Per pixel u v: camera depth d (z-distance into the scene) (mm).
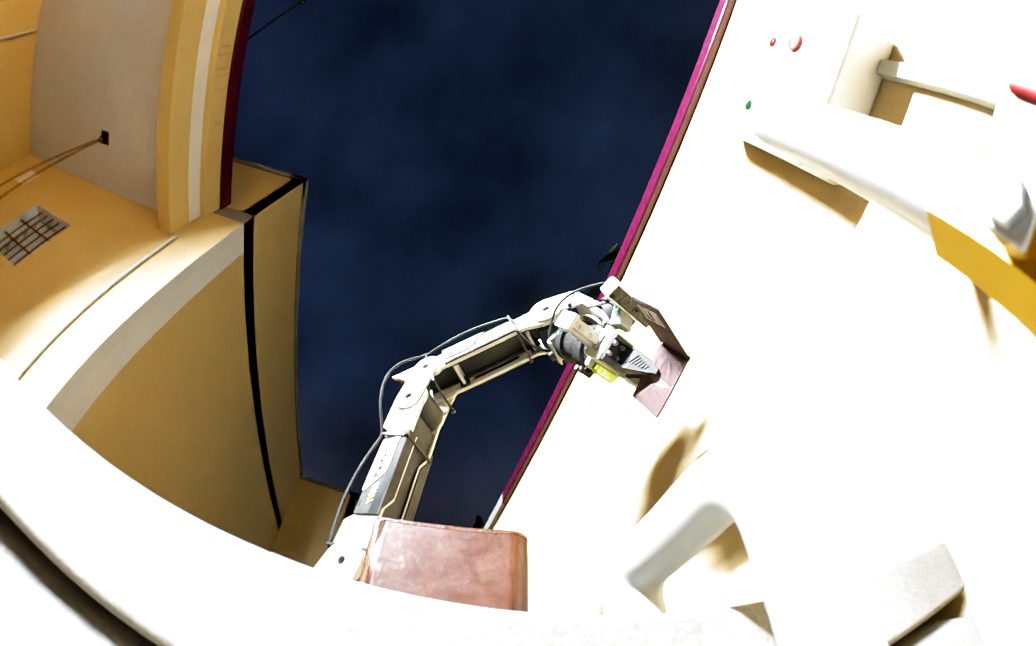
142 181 2159
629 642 113
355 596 104
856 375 346
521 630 111
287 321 3815
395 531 192
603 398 965
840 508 300
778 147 176
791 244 504
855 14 352
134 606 55
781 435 420
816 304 433
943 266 274
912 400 270
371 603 104
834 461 333
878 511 256
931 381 256
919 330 286
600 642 112
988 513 142
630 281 1022
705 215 753
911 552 198
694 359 656
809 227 477
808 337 431
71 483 73
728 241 657
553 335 633
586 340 506
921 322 286
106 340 1303
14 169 1652
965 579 127
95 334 1277
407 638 97
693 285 729
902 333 305
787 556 92
